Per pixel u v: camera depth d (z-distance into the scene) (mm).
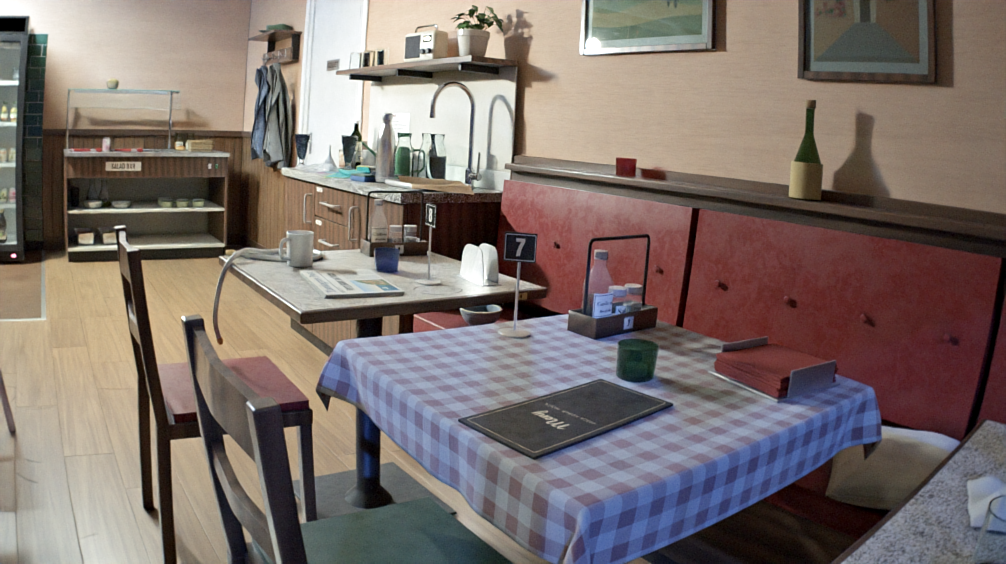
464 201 2865
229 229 6411
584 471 844
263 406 702
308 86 4975
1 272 4473
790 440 960
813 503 1294
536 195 2686
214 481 1025
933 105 1534
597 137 2602
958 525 624
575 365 1272
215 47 6127
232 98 6284
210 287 4729
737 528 1499
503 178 3012
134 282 1466
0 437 2073
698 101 2208
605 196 2389
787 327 1766
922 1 1518
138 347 1807
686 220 2086
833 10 1755
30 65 5175
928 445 1238
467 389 1127
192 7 5949
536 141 2895
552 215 2599
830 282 1667
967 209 1443
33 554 1464
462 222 2883
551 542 785
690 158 2243
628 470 844
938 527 629
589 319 1452
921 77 1534
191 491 2004
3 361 2802
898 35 1591
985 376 1323
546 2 2820
